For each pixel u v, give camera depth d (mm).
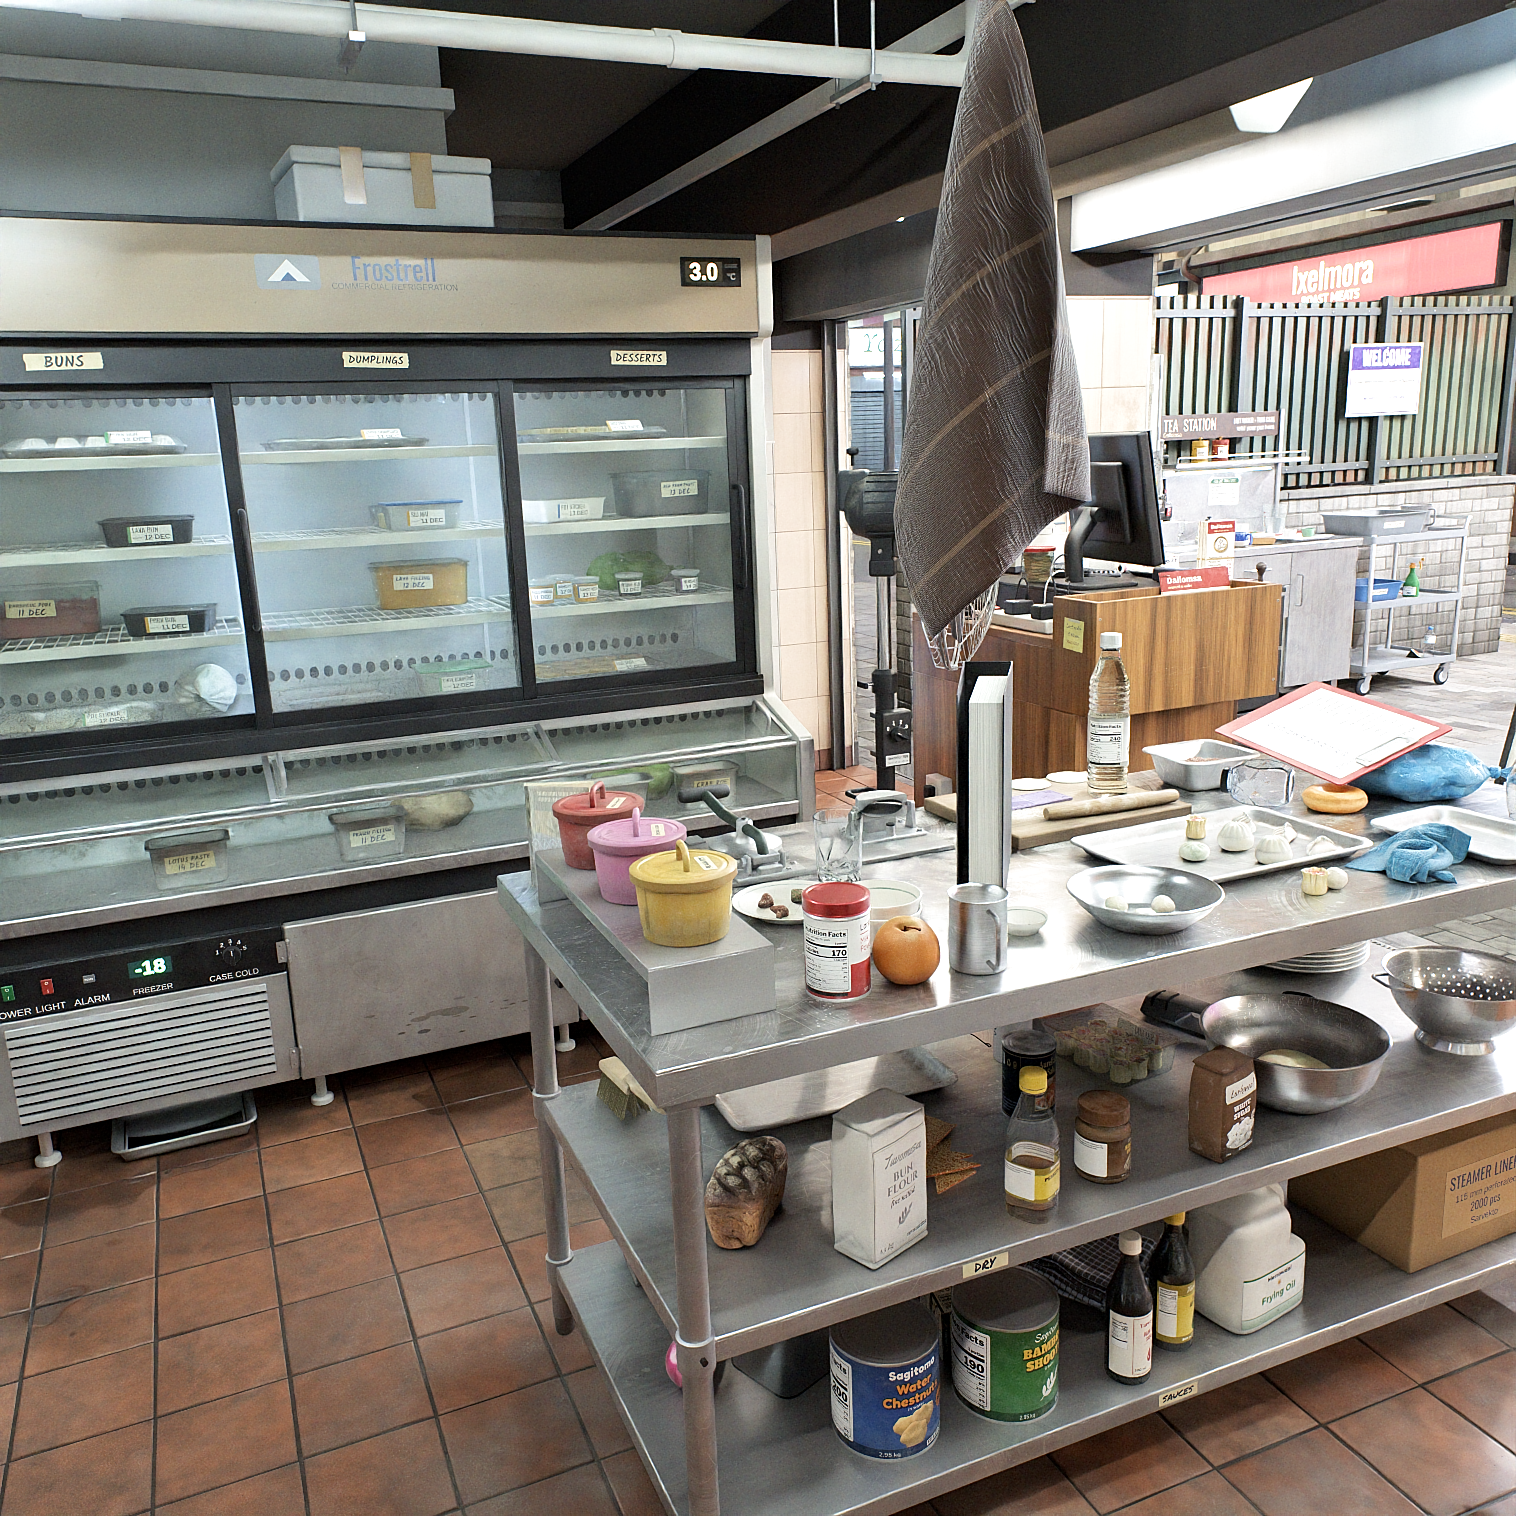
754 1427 1886
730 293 3285
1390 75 2849
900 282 4745
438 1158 2905
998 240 1308
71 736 2979
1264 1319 2046
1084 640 3150
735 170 3694
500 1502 1957
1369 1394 2108
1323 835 2158
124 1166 2933
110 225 2739
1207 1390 1969
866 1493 1763
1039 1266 2159
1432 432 8098
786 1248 1771
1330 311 7555
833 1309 1662
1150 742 3404
